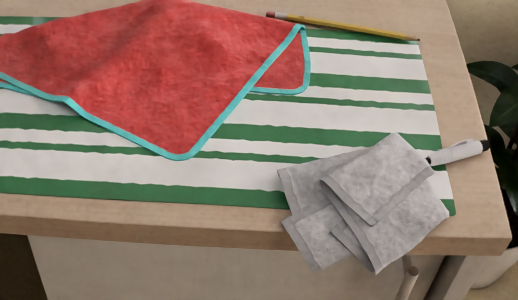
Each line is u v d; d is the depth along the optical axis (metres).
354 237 0.604
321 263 0.602
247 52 0.753
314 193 0.629
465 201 0.646
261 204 0.627
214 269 0.736
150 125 0.677
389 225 0.609
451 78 0.760
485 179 0.666
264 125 0.690
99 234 0.617
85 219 0.603
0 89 0.699
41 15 0.784
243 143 0.673
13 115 0.676
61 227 0.610
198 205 0.622
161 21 0.750
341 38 0.788
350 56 0.769
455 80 0.759
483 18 2.113
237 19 0.776
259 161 0.660
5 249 1.441
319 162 0.647
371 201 0.617
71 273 0.748
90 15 0.763
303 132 0.688
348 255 0.605
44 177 0.628
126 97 0.700
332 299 0.782
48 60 0.720
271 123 0.693
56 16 0.784
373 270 0.607
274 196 0.634
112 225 0.606
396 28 0.811
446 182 0.659
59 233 0.617
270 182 0.644
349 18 0.816
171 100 0.701
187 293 0.773
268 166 0.657
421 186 0.631
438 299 0.753
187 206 0.620
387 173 0.629
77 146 0.656
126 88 0.707
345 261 0.724
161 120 0.682
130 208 0.614
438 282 0.758
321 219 0.613
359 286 0.761
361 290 0.768
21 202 0.608
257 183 0.642
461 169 0.672
